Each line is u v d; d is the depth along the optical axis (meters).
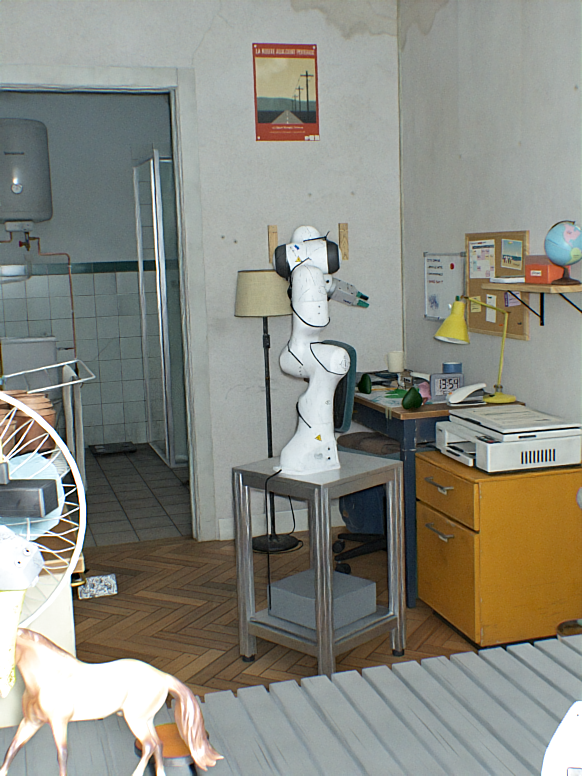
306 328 3.080
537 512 3.205
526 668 1.392
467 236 4.039
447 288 4.268
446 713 1.268
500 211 3.803
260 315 4.252
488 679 1.361
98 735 1.243
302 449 3.089
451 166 4.170
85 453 6.714
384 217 4.673
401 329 4.771
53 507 0.851
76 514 5.164
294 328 3.113
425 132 4.387
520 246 3.653
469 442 3.443
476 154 3.953
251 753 1.185
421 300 4.558
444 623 3.541
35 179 6.180
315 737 1.218
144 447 6.847
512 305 3.740
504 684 1.344
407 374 4.574
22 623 1.381
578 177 3.293
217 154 4.409
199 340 4.476
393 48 4.580
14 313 6.646
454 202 4.167
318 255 3.117
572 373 3.412
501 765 1.140
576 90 3.269
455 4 4.033
